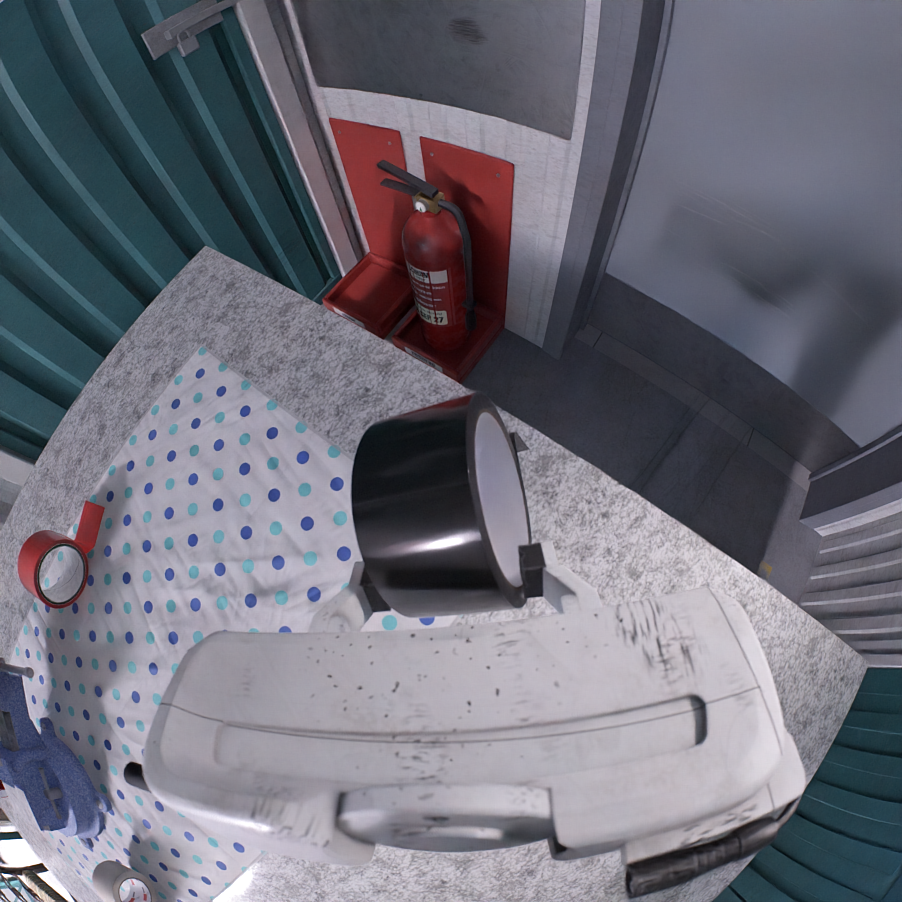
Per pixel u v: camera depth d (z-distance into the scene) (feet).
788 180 1.672
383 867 0.985
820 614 2.665
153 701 1.230
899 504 2.089
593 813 0.234
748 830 0.191
